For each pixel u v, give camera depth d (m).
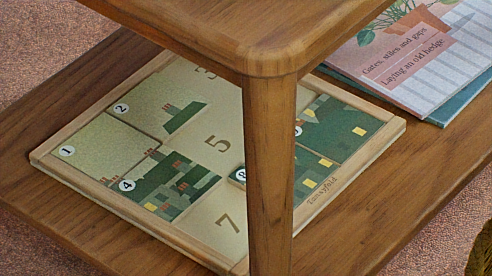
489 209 1.521
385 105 1.374
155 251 1.239
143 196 1.270
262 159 0.993
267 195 1.014
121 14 1.032
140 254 1.237
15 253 1.485
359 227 1.256
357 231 1.253
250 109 0.971
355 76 1.389
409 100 1.362
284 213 1.029
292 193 1.027
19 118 1.369
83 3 1.057
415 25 1.446
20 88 1.678
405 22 1.450
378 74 1.391
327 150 1.310
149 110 1.355
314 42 0.908
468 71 1.392
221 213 1.264
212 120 1.354
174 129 1.334
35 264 1.473
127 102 1.363
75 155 1.310
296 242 1.244
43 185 1.301
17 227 1.512
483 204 1.527
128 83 1.382
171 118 1.346
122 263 1.229
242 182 1.281
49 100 1.387
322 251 1.236
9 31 1.757
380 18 1.455
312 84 1.378
